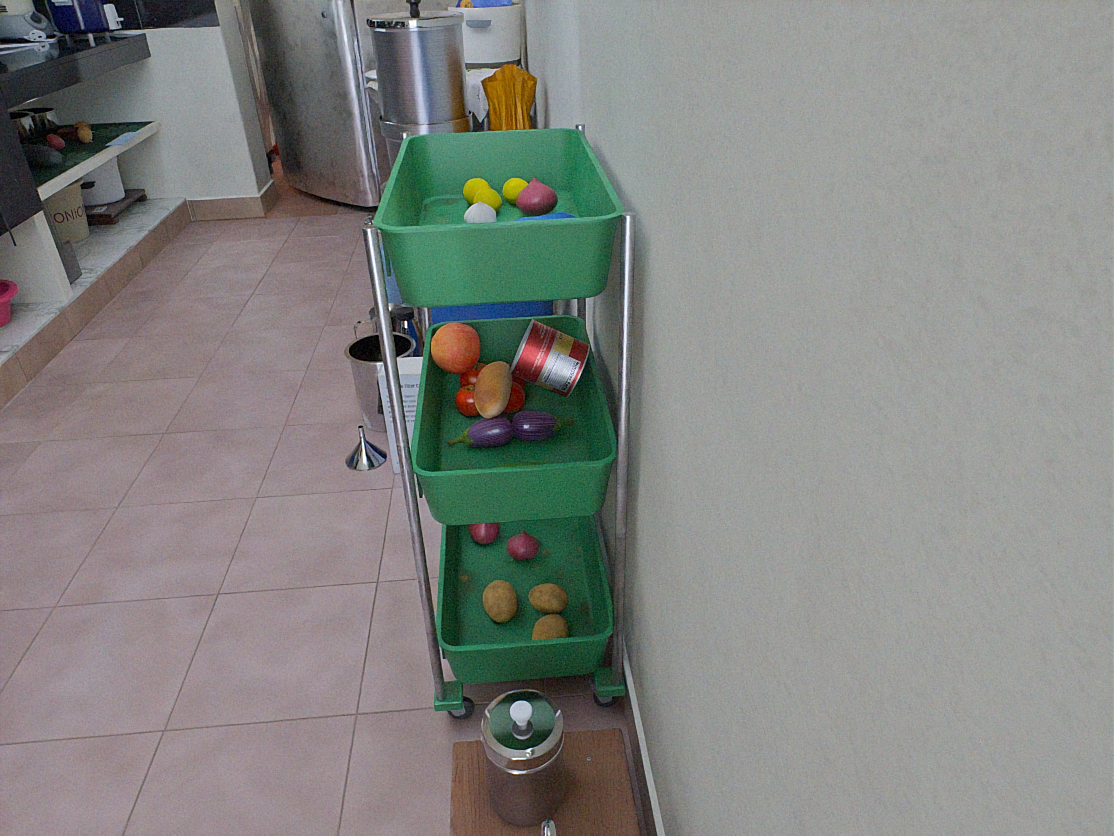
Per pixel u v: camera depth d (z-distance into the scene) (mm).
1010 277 248
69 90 3276
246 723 1270
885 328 331
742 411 542
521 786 978
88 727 1269
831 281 382
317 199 3837
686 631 776
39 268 2465
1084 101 212
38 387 2260
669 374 777
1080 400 221
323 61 3316
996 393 259
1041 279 234
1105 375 211
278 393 2194
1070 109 218
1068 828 238
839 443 385
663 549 870
